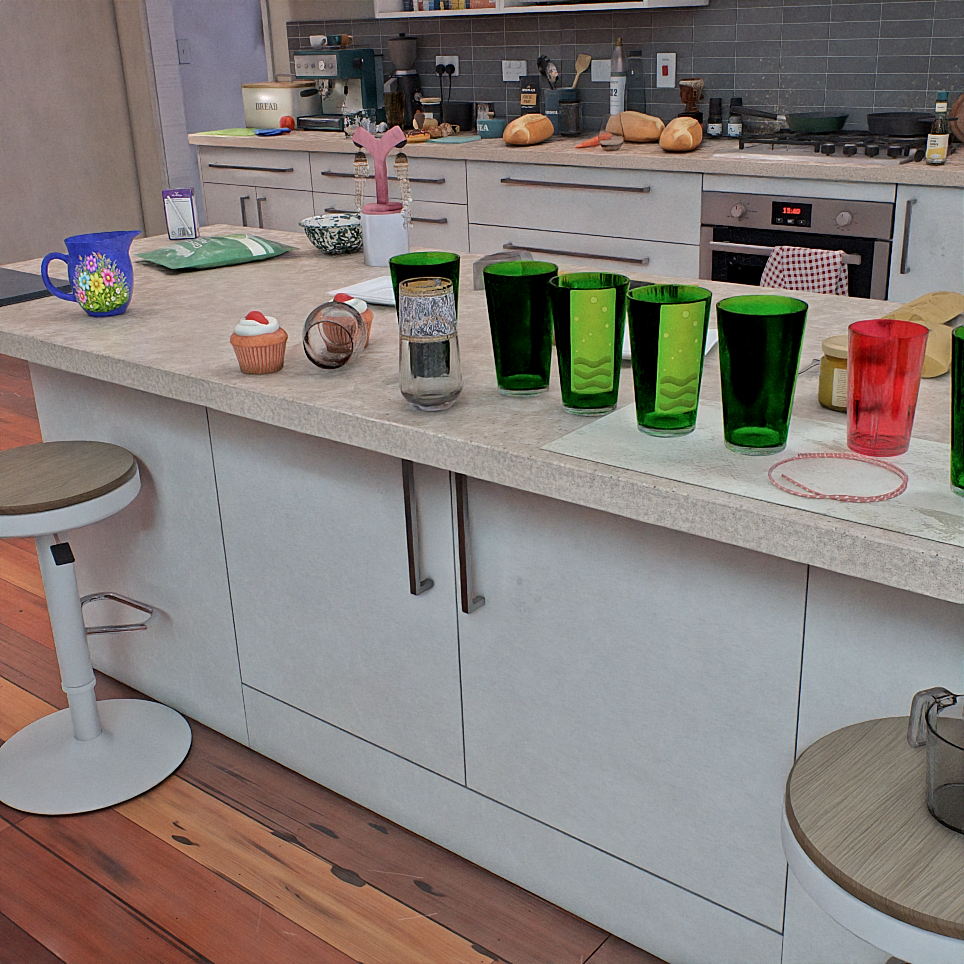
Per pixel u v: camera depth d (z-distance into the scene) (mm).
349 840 2052
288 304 1919
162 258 2247
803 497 1088
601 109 4423
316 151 4604
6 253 5851
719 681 1537
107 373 1677
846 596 1380
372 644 1973
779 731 1501
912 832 1105
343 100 4969
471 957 1786
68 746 2290
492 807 1906
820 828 1115
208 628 2280
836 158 3366
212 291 2034
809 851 1095
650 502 1142
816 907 1550
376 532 1878
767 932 1617
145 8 5882
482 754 1881
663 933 1747
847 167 3288
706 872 1655
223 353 1647
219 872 1986
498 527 1704
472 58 4722
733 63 4044
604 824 1754
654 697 1616
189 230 2525
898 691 1376
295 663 2132
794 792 1167
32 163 5862
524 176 4018
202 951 1818
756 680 1499
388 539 1865
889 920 1024
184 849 2045
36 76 5787
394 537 1854
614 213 3839
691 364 1217
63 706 2493
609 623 1626
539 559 1672
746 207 3533
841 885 1058
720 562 1478
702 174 3603
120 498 2057
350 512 1903
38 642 2758
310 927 1858
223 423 2046
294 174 4721
